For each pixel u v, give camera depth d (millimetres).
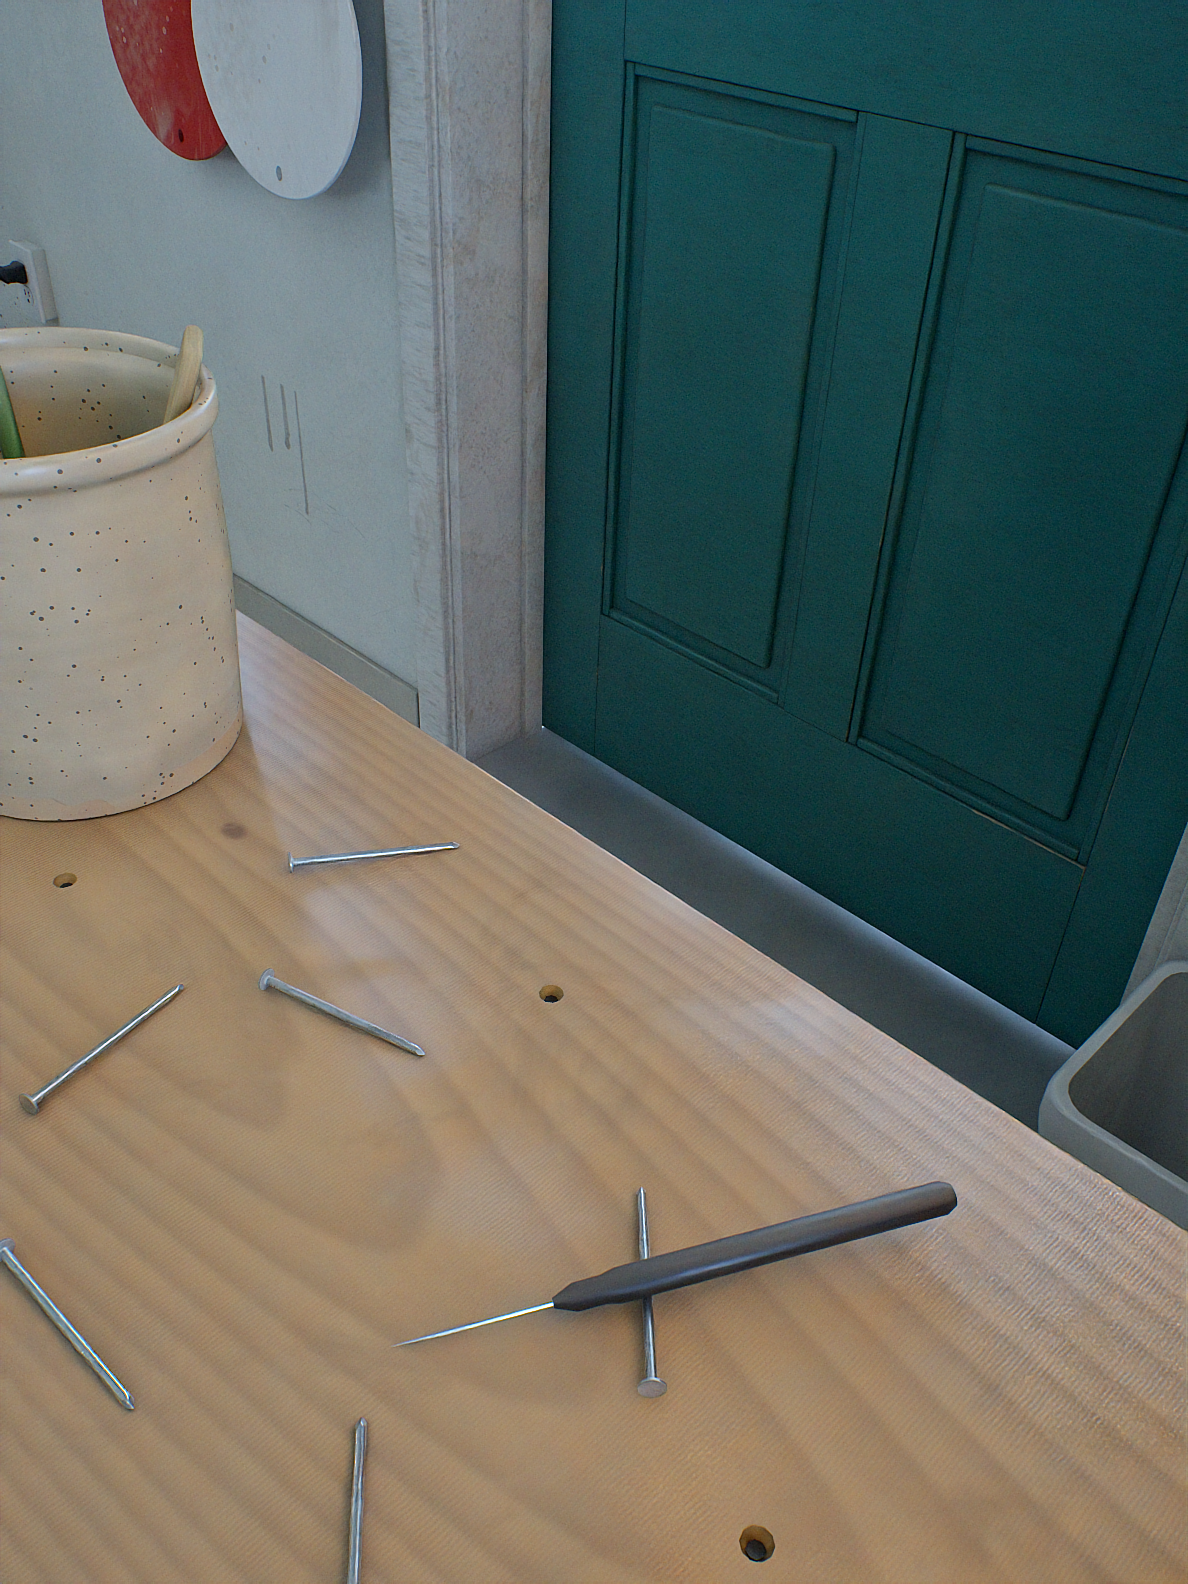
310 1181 404
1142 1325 377
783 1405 355
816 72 1242
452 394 1581
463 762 575
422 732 591
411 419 1634
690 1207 402
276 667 628
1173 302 1107
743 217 1367
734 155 1345
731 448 1502
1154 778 1294
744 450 1490
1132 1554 328
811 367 1392
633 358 1560
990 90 1138
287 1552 321
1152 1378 365
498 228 1513
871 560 1425
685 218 1418
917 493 1364
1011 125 1137
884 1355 367
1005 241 1186
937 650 1417
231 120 1568
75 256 2083
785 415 1431
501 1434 345
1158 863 1329
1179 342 1117
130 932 485
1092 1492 340
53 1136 413
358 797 553
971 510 1320
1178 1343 373
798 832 1674
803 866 1692
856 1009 1550
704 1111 431
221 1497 330
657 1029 458
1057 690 1335
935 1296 382
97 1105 423
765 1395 357
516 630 1840
